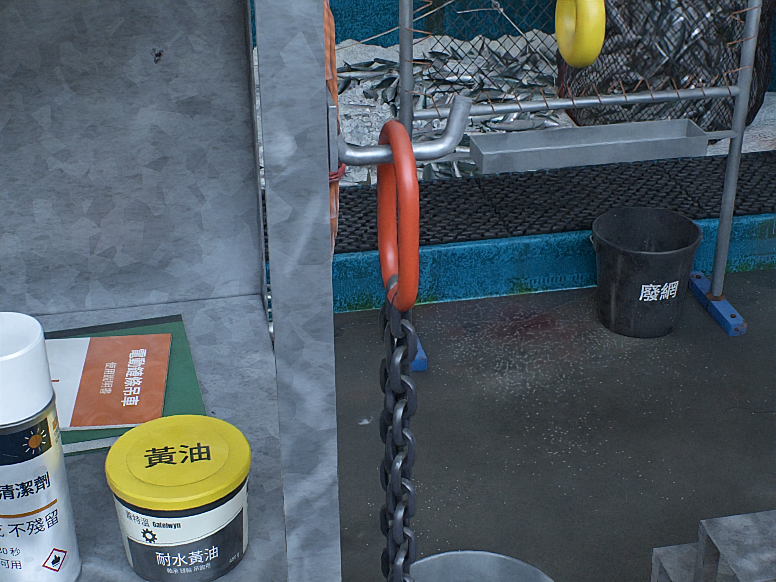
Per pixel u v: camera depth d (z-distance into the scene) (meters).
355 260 3.575
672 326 3.517
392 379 0.818
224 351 1.186
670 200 3.850
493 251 3.651
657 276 3.378
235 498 0.884
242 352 1.184
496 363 3.391
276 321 0.734
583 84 5.468
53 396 0.840
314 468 0.789
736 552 2.104
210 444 0.907
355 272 3.592
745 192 3.893
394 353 0.816
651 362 3.390
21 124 1.157
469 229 3.679
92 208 1.209
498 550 2.716
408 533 0.884
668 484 2.917
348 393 3.266
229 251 1.258
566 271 3.730
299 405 0.765
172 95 1.171
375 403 3.224
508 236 3.664
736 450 3.033
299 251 0.715
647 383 3.298
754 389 3.270
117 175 1.198
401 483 0.864
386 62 6.402
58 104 1.154
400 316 0.798
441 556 2.300
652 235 3.606
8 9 1.106
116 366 1.130
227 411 1.097
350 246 3.581
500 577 2.314
